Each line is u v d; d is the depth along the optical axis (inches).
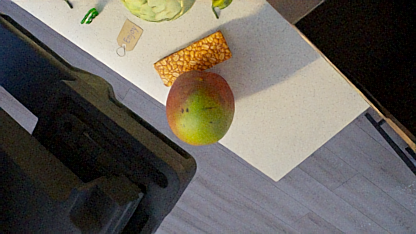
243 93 16.74
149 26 15.41
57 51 53.77
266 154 18.80
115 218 2.42
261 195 65.97
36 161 2.60
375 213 64.15
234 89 16.68
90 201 2.47
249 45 15.23
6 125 2.81
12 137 2.70
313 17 14.06
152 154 2.74
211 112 12.05
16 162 2.45
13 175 2.46
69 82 3.11
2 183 2.52
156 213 2.78
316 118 16.94
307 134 17.60
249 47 15.28
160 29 15.42
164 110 57.44
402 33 13.88
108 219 2.42
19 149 2.61
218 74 14.76
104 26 15.75
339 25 14.08
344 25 14.05
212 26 14.97
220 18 14.70
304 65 15.39
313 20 14.13
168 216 74.25
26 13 50.66
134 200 2.54
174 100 12.92
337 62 15.04
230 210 69.96
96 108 2.93
